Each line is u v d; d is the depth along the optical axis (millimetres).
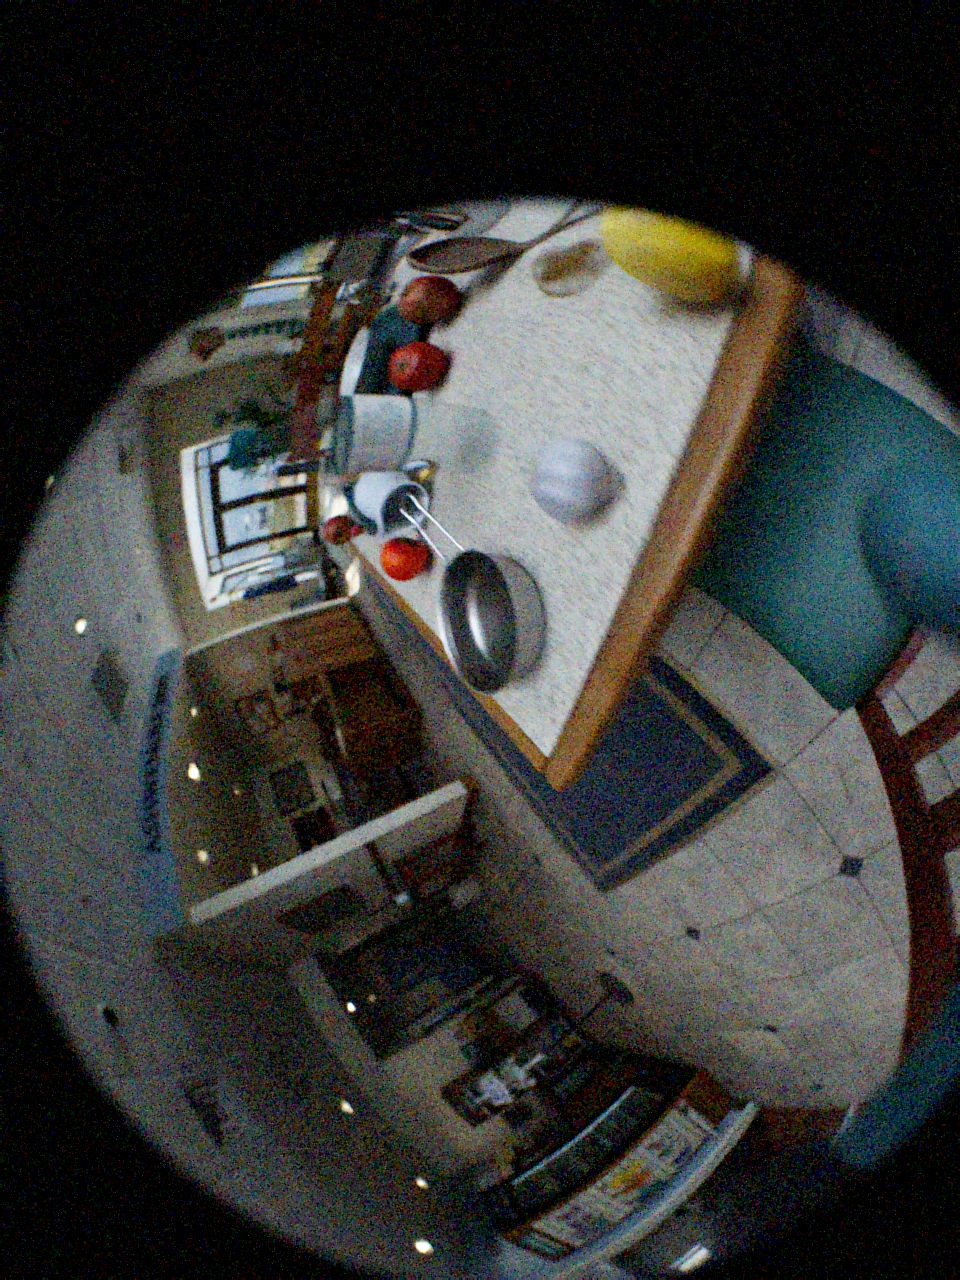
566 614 216
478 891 3513
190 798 1762
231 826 2520
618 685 208
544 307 83
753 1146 769
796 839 731
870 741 202
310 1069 1596
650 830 1212
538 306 84
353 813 3746
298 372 358
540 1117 2317
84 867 459
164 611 2121
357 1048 2420
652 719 1035
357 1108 1653
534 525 203
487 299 93
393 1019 4924
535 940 2792
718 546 305
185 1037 594
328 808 4235
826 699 281
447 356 163
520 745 324
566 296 68
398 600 446
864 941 541
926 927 58
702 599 746
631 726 1116
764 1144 913
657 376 86
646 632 176
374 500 255
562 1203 605
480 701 355
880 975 465
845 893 606
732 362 55
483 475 215
